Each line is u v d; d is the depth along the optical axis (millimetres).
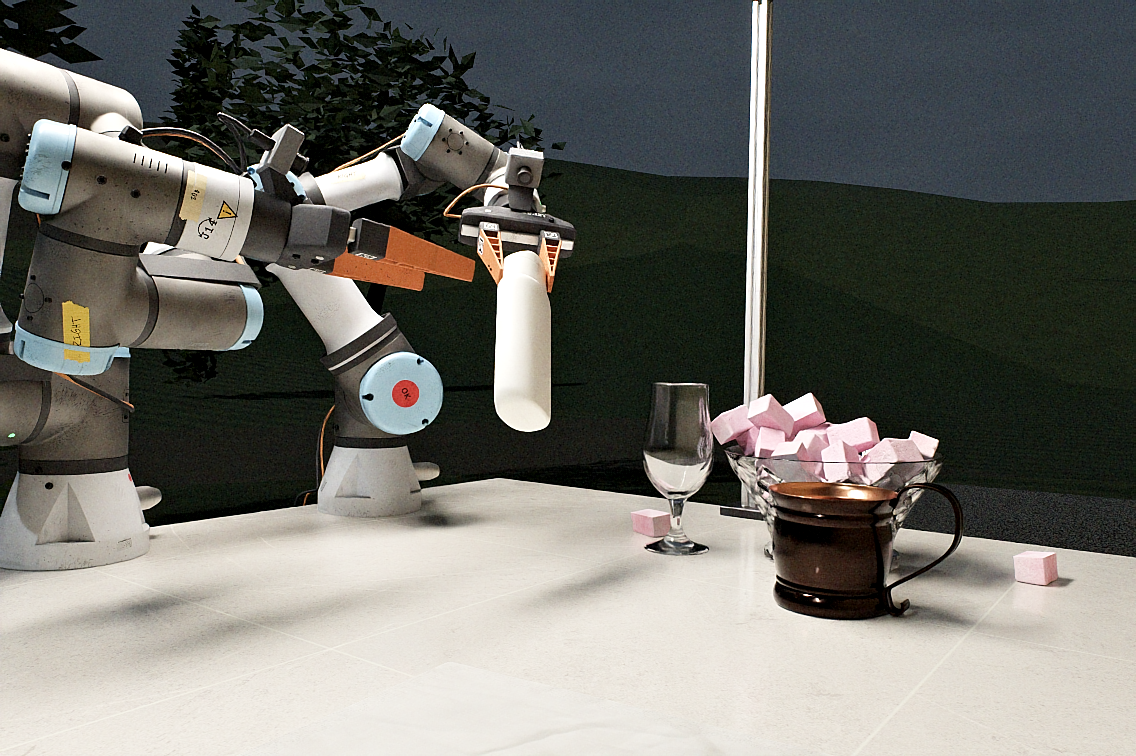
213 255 630
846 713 469
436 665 531
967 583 763
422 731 433
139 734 426
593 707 468
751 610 665
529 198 902
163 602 655
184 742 418
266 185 658
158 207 586
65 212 565
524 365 712
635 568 795
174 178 590
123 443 807
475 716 453
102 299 587
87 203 565
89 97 716
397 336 950
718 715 463
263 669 518
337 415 1063
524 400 698
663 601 685
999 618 656
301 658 538
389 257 644
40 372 719
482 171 976
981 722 460
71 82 707
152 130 607
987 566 832
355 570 767
